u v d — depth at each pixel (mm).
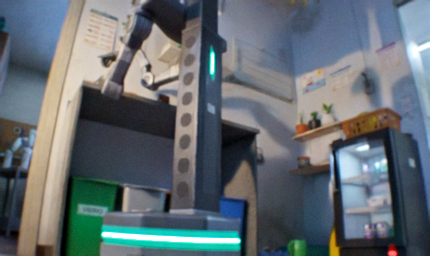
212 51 1322
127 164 2063
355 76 2706
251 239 1944
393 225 1683
